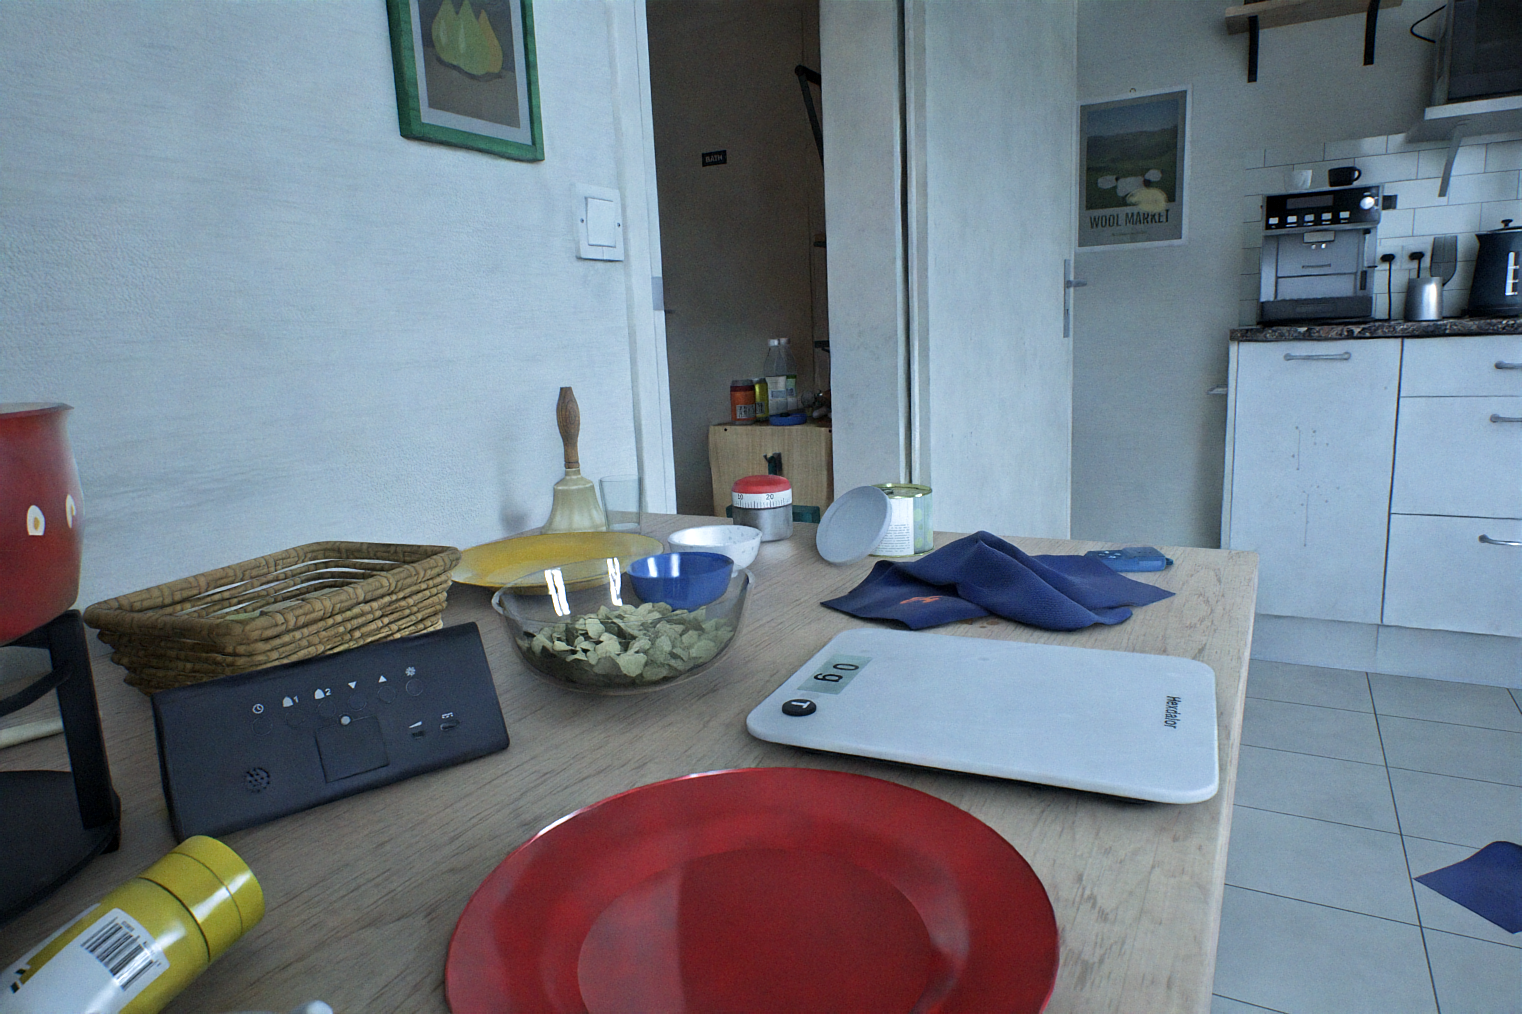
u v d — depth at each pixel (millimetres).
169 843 417
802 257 3483
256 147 794
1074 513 3202
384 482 924
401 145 922
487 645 671
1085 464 3156
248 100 786
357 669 469
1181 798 386
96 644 704
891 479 2153
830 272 2135
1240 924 1508
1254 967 1408
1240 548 2552
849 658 558
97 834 402
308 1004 148
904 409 2144
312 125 838
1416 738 2121
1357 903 1547
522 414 1087
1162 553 842
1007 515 2507
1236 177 2801
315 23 836
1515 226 2359
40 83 656
